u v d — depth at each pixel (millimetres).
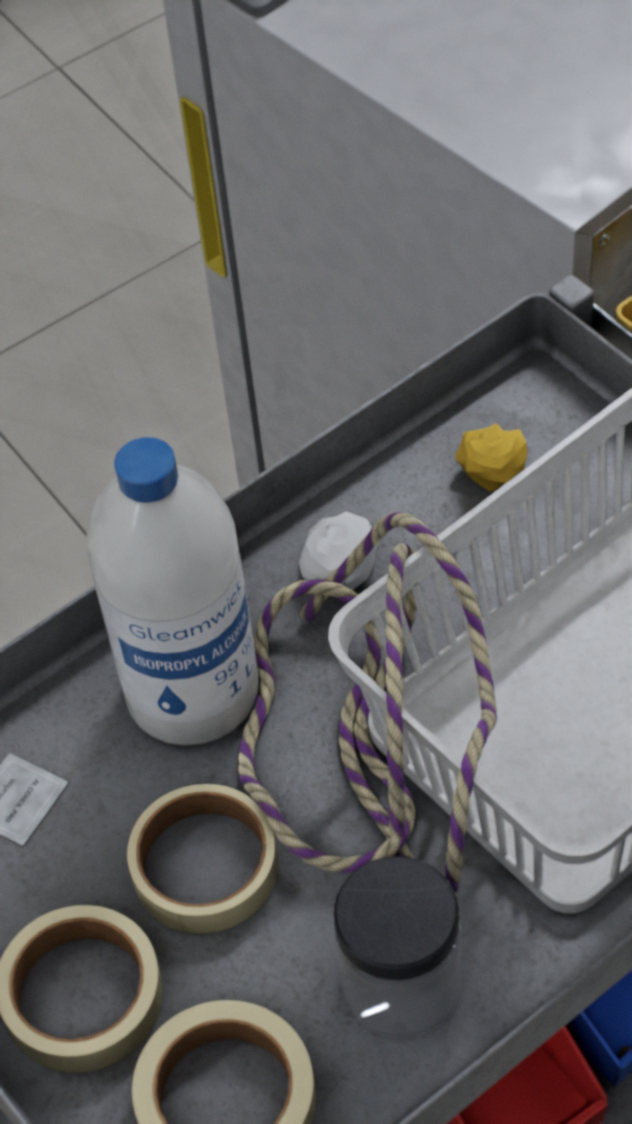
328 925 1245
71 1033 1216
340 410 1937
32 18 2985
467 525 1279
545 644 1348
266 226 1826
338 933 1141
